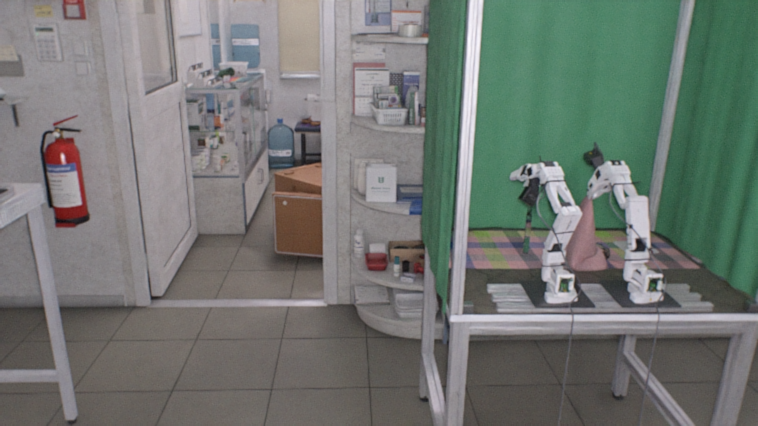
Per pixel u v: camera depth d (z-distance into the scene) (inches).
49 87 106.37
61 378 83.14
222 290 128.29
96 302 120.02
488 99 79.34
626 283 65.29
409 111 98.48
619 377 91.50
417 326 107.77
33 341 107.27
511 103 79.91
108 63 105.26
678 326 62.05
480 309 61.18
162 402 90.83
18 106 107.19
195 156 157.12
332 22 104.80
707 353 106.39
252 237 159.42
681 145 78.90
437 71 67.42
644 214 62.49
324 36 105.49
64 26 103.20
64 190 105.85
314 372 99.06
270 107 240.55
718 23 70.53
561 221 59.04
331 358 103.21
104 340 107.93
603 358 104.36
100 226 115.18
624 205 63.38
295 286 130.69
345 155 112.91
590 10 76.27
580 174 83.50
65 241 115.83
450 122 58.02
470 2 50.31
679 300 63.25
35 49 104.20
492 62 77.80
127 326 112.90
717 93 70.92
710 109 72.15
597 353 105.90
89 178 112.04
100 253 116.97
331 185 114.41
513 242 79.72
